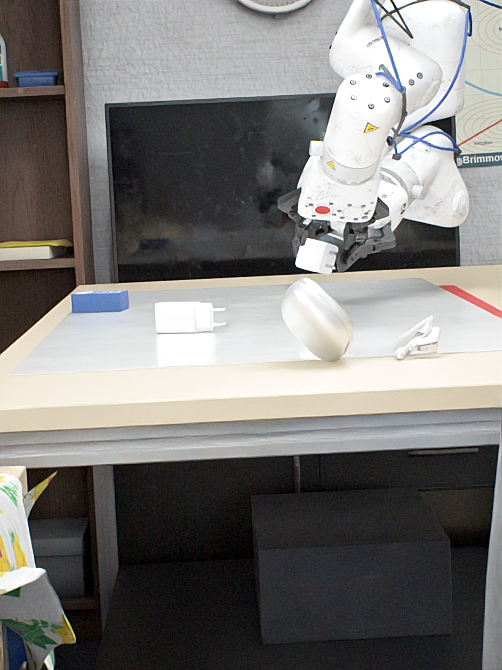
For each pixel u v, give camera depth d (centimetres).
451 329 190.2
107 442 145.7
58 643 96.9
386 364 161.3
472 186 352.3
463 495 357.8
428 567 248.7
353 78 193.7
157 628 260.7
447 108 232.1
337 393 144.0
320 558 248.0
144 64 348.2
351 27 196.7
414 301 230.2
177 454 145.2
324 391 144.2
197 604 274.0
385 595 248.9
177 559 317.5
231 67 348.7
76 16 337.6
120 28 347.3
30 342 199.4
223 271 332.0
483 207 352.9
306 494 287.3
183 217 330.8
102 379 160.0
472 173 352.1
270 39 348.2
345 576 248.4
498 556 62.8
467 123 350.8
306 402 144.1
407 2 231.9
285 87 349.3
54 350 187.7
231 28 347.8
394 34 234.4
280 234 331.5
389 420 145.4
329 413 144.2
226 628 258.9
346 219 211.6
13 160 347.7
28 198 348.6
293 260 332.1
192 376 159.1
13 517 114.2
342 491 288.4
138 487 315.9
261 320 212.5
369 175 202.3
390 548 248.2
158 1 346.9
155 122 328.7
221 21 347.6
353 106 191.6
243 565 299.4
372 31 197.8
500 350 167.9
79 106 334.2
